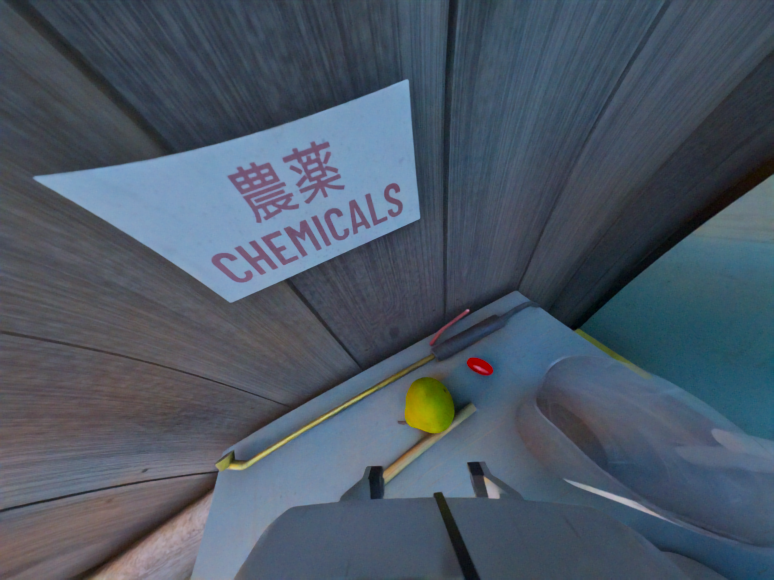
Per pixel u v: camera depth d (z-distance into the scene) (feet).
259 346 0.828
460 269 1.069
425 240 0.842
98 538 1.244
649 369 2.305
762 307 1.624
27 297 0.489
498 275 1.278
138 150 0.405
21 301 0.491
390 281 0.888
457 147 0.641
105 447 0.857
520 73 0.591
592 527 0.366
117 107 0.376
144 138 0.399
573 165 0.921
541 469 0.851
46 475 0.832
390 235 0.733
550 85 0.649
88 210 0.427
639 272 2.509
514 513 0.385
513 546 0.342
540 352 1.119
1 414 0.641
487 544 0.345
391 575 0.324
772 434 1.935
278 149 0.426
